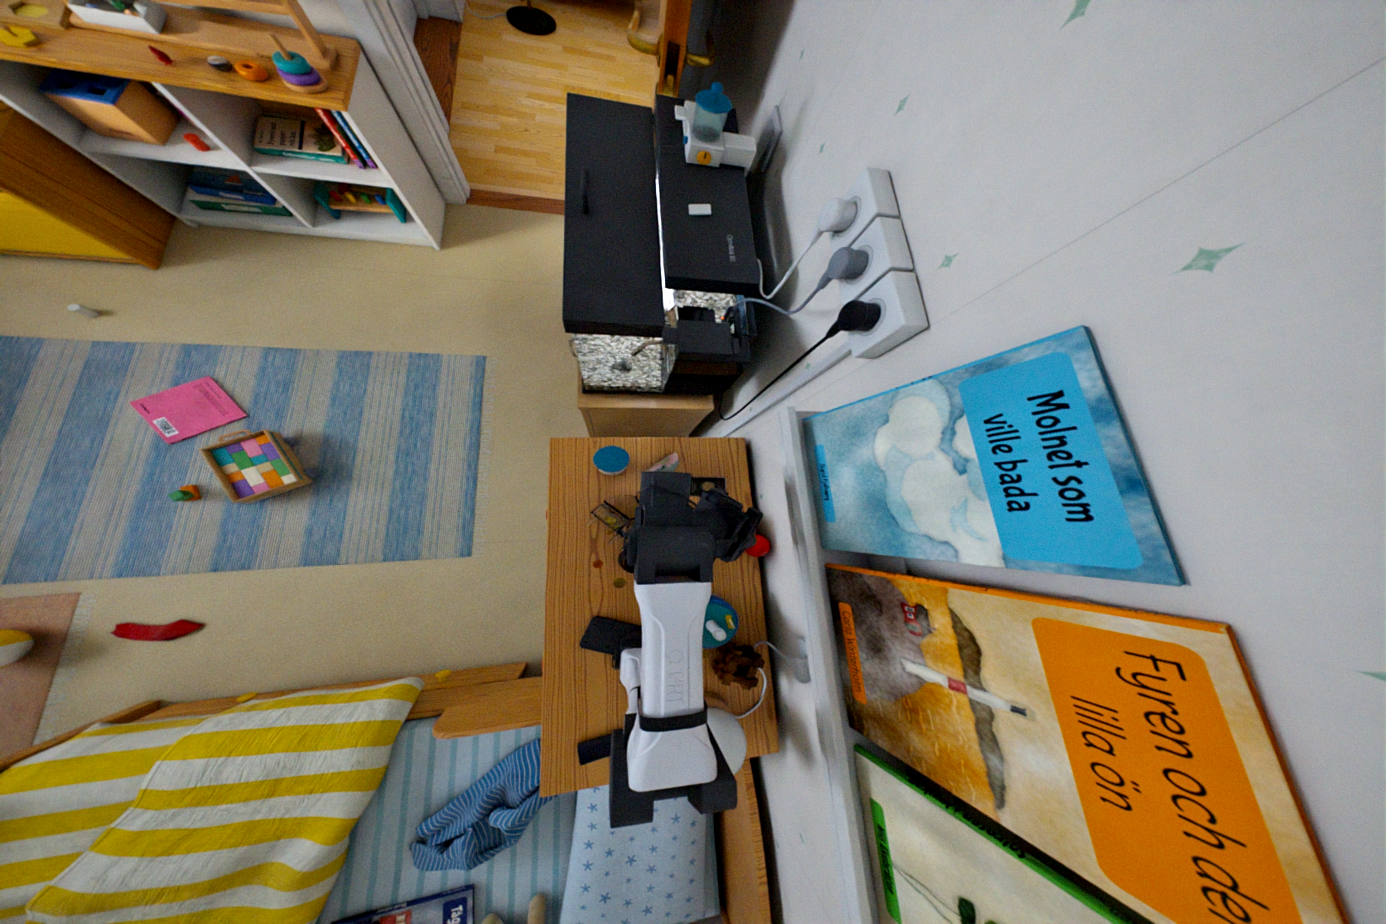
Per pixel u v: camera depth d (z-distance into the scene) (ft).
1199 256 0.659
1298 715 0.571
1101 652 0.748
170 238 4.722
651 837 2.969
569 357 5.364
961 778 0.970
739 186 2.127
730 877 3.040
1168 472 0.700
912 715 1.096
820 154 1.830
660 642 0.988
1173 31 0.684
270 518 4.156
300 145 4.105
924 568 1.259
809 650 1.366
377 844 2.854
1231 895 0.603
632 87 7.018
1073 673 0.784
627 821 0.832
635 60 7.223
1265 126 0.590
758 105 2.570
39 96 3.497
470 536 4.499
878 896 1.174
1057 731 0.803
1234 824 0.603
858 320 1.284
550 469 2.462
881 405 1.239
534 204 5.904
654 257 1.978
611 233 1.963
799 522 1.422
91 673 3.569
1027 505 0.874
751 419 2.769
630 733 1.121
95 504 3.886
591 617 2.281
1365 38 0.511
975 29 1.050
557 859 3.043
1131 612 0.715
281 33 3.516
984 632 0.936
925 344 1.238
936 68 1.177
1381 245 0.503
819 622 1.310
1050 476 0.838
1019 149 0.944
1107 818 0.731
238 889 2.506
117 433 4.081
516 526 4.644
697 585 1.054
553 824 3.095
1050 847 0.806
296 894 2.531
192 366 4.390
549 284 5.605
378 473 4.482
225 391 4.390
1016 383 0.903
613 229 1.972
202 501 4.072
